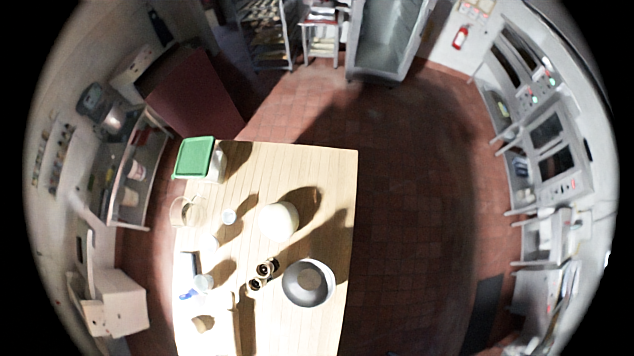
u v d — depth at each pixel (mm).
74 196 672
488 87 2029
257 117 2011
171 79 879
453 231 1577
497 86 2135
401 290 1412
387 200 1697
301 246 728
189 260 679
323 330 603
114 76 914
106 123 903
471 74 2188
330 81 2195
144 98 797
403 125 1979
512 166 1609
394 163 1822
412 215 1646
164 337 1077
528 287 879
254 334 585
